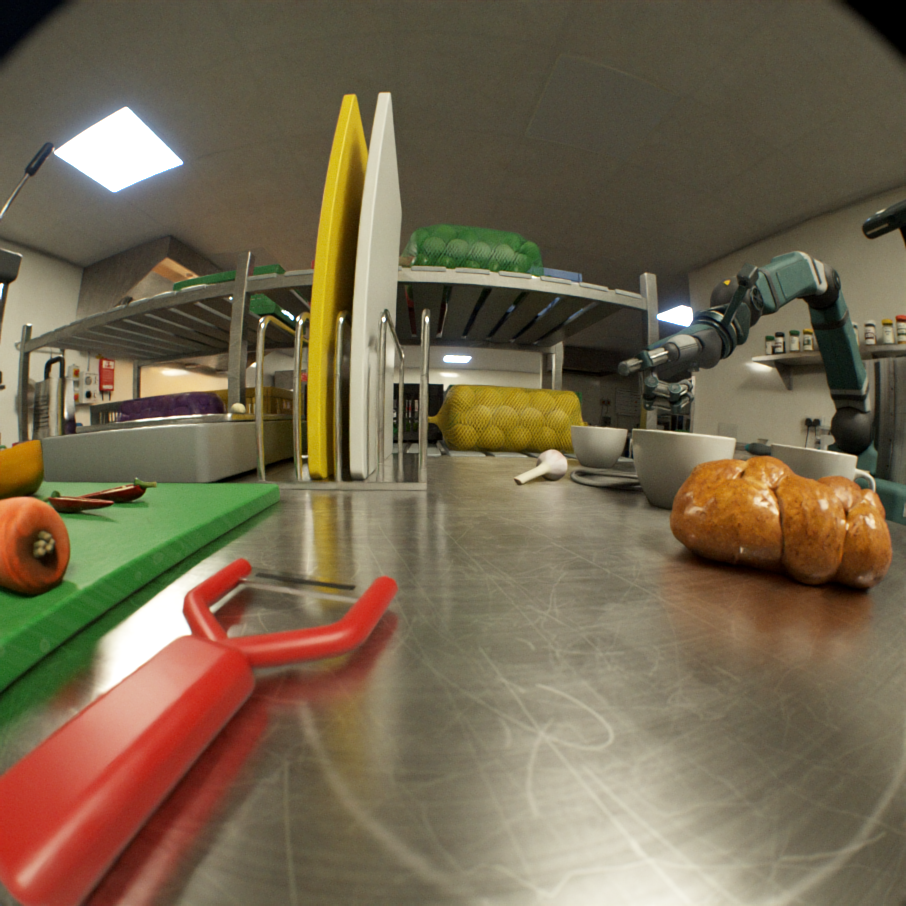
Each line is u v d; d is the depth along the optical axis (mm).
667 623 102
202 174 1199
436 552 171
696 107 718
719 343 319
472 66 767
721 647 85
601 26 462
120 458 272
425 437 319
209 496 213
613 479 423
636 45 506
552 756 57
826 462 198
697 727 57
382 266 361
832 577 104
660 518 238
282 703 67
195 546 147
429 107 1024
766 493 129
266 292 666
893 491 324
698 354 325
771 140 688
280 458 476
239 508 195
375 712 69
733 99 577
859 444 443
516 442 748
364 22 505
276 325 320
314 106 931
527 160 1399
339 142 245
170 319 716
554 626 106
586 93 838
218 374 4348
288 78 722
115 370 2346
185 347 1045
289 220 1941
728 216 1436
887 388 401
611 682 78
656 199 1522
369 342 317
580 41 561
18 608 51
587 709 69
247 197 1554
